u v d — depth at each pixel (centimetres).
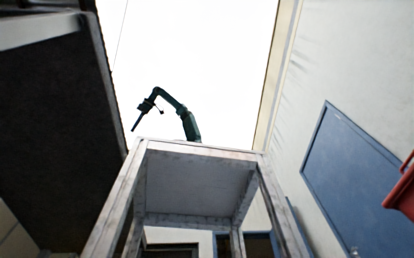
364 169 167.0
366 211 164.6
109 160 74.1
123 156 74.9
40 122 64.7
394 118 142.2
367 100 165.3
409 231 130.9
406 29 134.7
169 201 75.9
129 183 46.2
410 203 73.9
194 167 67.4
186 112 103.6
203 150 61.7
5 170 74.5
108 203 41.1
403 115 136.0
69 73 57.0
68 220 91.3
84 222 92.5
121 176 47.4
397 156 139.8
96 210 88.5
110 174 77.7
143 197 68.5
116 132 68.3
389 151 144.8
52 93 59.9
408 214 74.8
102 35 211.0
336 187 200.8
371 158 160.4
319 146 230.0
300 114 275.0
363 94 169.5
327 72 217.7
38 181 78.1
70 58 54.9
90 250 33.5
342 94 194.4
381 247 150.7
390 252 143.6
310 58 251.7
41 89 59.1
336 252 200.3
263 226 351.8
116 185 45.1
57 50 53.7
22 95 59.8
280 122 342.7
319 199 228.8
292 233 43.8
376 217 155.3
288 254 40.2
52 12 49.2
